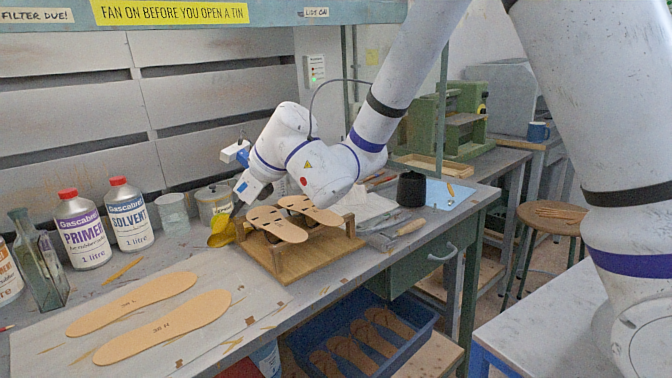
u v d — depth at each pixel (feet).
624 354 1.254
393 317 5.325
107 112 3.063
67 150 3.223
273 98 4.063
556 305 2.316
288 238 2.671
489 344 2.062
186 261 2.971
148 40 3.127
